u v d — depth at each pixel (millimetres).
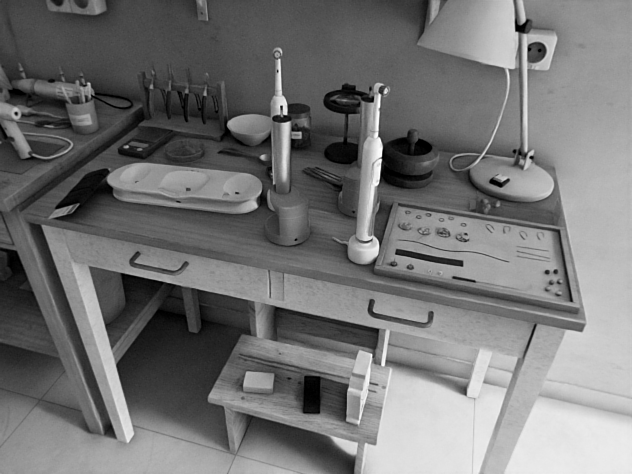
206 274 918
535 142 1106
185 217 922
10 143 1095
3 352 1605
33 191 983
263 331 1399
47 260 1053
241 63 1187
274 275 879
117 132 1204
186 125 1212
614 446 1388
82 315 1090
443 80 1085
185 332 1689
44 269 1049
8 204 931
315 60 1136
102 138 1155
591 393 1455
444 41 660
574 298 751
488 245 864
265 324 1406
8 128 1000
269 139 1188
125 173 986
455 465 1334
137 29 1210
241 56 1177
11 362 1574
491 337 821
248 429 1406
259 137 1127
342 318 894
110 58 1273
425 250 849
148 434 1387
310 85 1172
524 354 834
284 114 794
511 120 1094
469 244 865
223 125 1184
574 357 1408
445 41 660
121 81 1302
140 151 1090
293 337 1665
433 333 856
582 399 1477
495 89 1067
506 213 955
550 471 1326
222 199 912
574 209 1168
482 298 766
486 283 781
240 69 1196
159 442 1369
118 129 1206
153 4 1164
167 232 884
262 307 1349
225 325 1718
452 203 980
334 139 1195
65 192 982
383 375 1254
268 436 1390
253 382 1200
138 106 1278
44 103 1281
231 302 1661
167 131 1167
